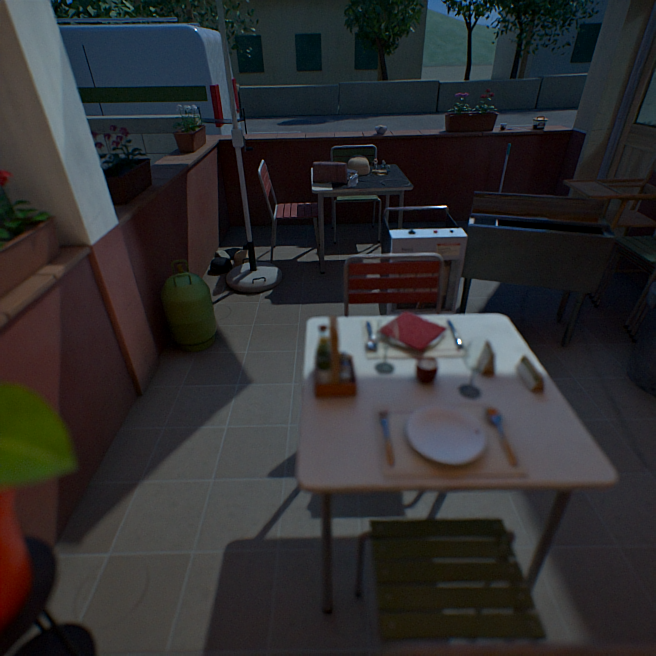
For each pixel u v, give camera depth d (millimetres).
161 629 1456
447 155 4443
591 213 2635
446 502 1831
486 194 2822
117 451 2108
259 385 2501
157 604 1521
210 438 2164
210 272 3821
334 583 1564
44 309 1668
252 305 3302
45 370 1667
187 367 2661
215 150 4272
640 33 3621
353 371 1344
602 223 2484
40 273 1708
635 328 2727
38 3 1648
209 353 2781
